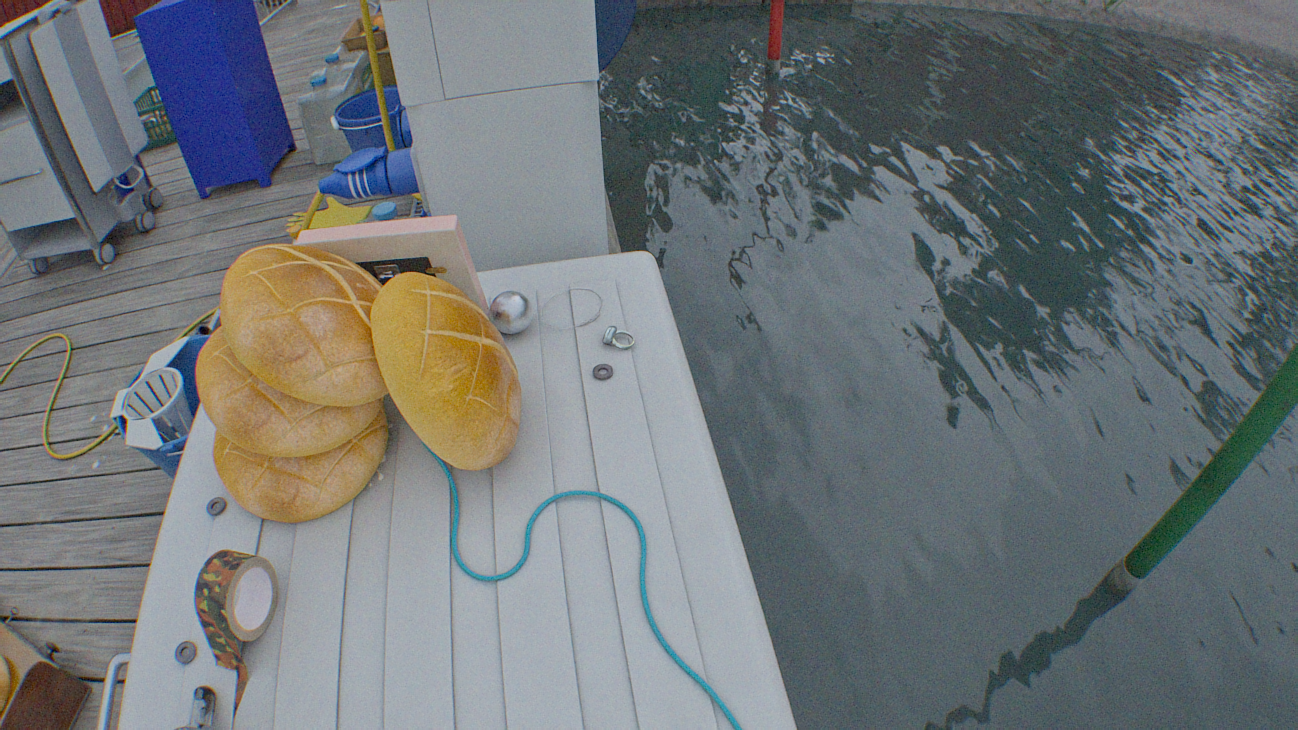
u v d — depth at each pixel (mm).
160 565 470
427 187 759
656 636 440
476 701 408
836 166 2948
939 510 1655
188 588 457
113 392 1391
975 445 1801
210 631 398
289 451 462
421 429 451
